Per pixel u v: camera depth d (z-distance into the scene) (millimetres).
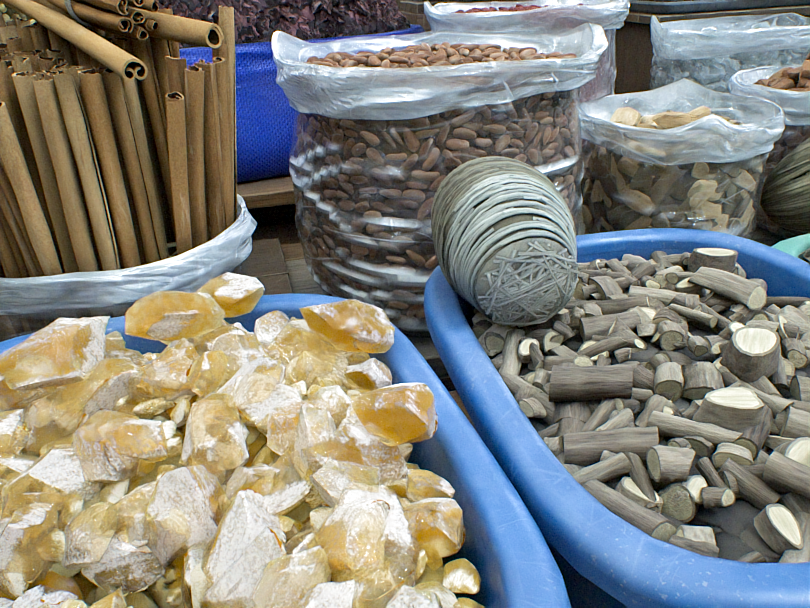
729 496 354
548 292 484
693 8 1207
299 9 948
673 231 655
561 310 523
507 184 493
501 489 350
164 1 882
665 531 342
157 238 601
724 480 370
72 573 372
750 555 330
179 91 573
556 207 497
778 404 416
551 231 479
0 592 358
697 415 401
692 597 291
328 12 958
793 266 576
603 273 595
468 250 488
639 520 344
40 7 620
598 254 646
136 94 570
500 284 476
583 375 422
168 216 712
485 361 460
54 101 521
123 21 564
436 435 397
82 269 573
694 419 403
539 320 505
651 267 603
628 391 419
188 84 540
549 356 486
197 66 549
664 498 364
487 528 331
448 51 814
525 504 360
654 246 652
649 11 1241
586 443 394
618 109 823
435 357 708
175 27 572
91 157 542
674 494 361
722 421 393
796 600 286
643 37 1269
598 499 364
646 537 318
